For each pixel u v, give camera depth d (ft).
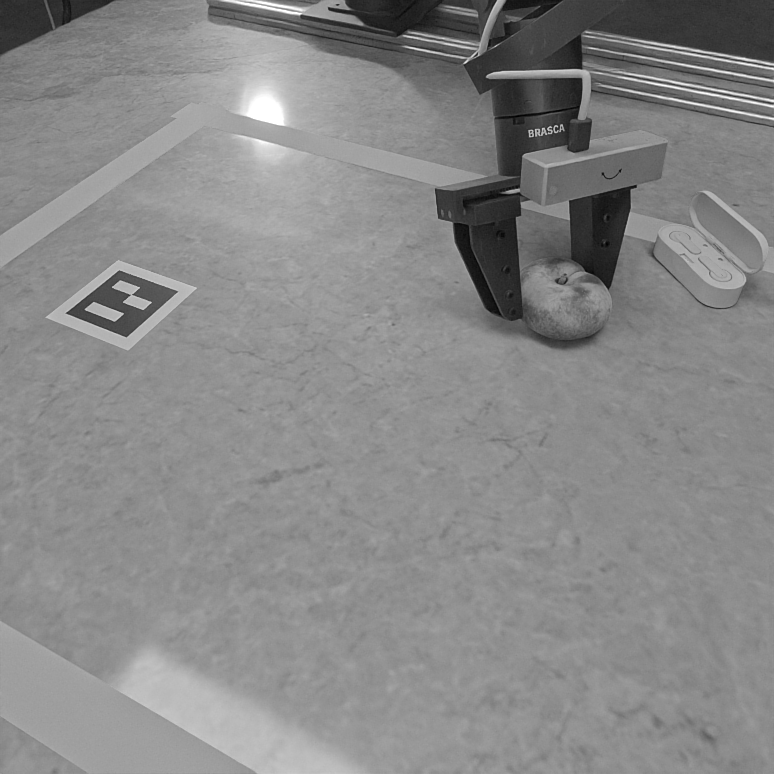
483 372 1.677
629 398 1.616
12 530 1.403
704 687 1.184
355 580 1.322
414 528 1.395
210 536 1.389
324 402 1.619
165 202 2.175
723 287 1.774
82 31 3.072
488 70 1.544
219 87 2.695
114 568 1.345
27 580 1.330
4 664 1.224
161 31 3.061
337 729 1.147
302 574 1.332
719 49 9.202
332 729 1.147
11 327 1.803
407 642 1.242
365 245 2.016
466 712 1.162
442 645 1.237
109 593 1.311
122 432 1.567
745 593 1.295
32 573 1.340
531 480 1.468
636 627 1.255
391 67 2.794
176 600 1.300
